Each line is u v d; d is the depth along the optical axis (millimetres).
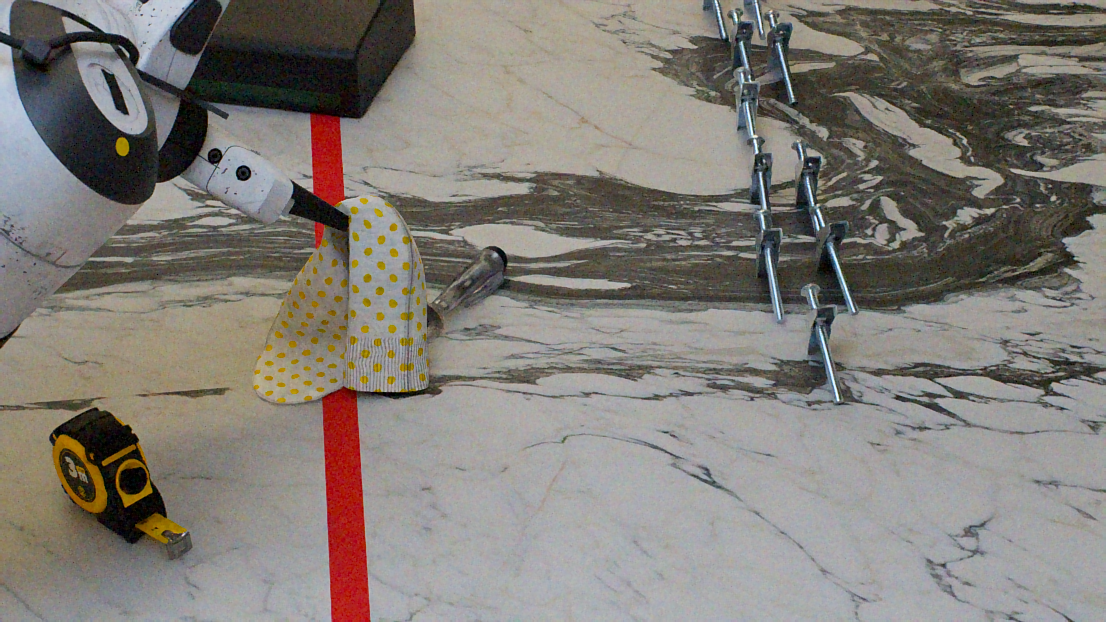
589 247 1635
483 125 1766
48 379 1537
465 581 1371
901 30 1857
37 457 1474
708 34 1862
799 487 1427
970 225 1641
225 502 1434
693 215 1662
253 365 1542
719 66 1823
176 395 1519
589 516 1413
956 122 1748
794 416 1481
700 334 1552
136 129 1202
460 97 1799
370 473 1451
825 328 1522
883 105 1770
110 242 1660
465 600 1359
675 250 1629
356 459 1462
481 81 1817
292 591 1370
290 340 1548
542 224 1660
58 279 1215
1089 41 1834
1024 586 1352
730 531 1398
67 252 1199
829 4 1894
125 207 1196
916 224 1644
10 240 1184
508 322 1570
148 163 1204
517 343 1551
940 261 1608
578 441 1469
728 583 1363
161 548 1403
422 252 1637
